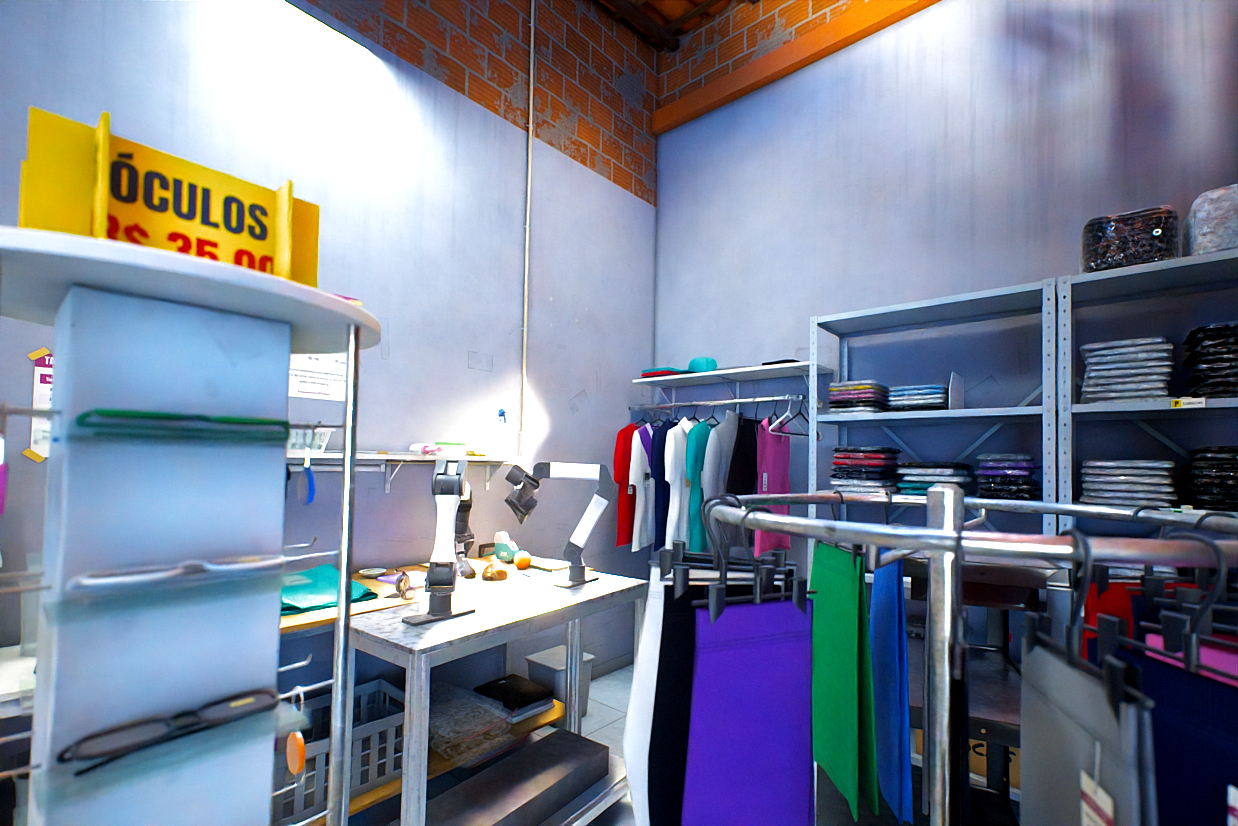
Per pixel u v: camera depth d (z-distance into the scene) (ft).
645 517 10.405
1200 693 1.524
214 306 1.621
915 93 8.906
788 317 10.217
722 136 11.293
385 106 7.719
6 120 5.099
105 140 1.416
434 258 8.268
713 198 11.387
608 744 8.283
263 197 1.772
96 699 1.457
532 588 6.390
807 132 10.089
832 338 9.662
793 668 2.267
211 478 1.636
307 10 6.991
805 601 2.299
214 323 1.644
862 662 3.413
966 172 8.391
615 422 11.303
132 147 1.542
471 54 8.773
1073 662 1.579
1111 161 7.308
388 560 7.718
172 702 1.571
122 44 5.698
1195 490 5.922
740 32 11.095
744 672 2.174
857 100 9.512
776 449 9.058
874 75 9.340
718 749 2.124
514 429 9.377
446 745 6.903
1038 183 7.805
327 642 7.109
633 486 10.748
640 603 6.819
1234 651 1.902
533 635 9.663
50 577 1.524
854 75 9.562
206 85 6.208
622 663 11.394
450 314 8.468
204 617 1.623
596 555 10.865
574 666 7.445
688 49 11.937
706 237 11.470
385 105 7.719
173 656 1.572
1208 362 5.913
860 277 9.378
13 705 4.172
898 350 8.941
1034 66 7.894
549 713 7.831
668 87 12.265
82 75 5.477
